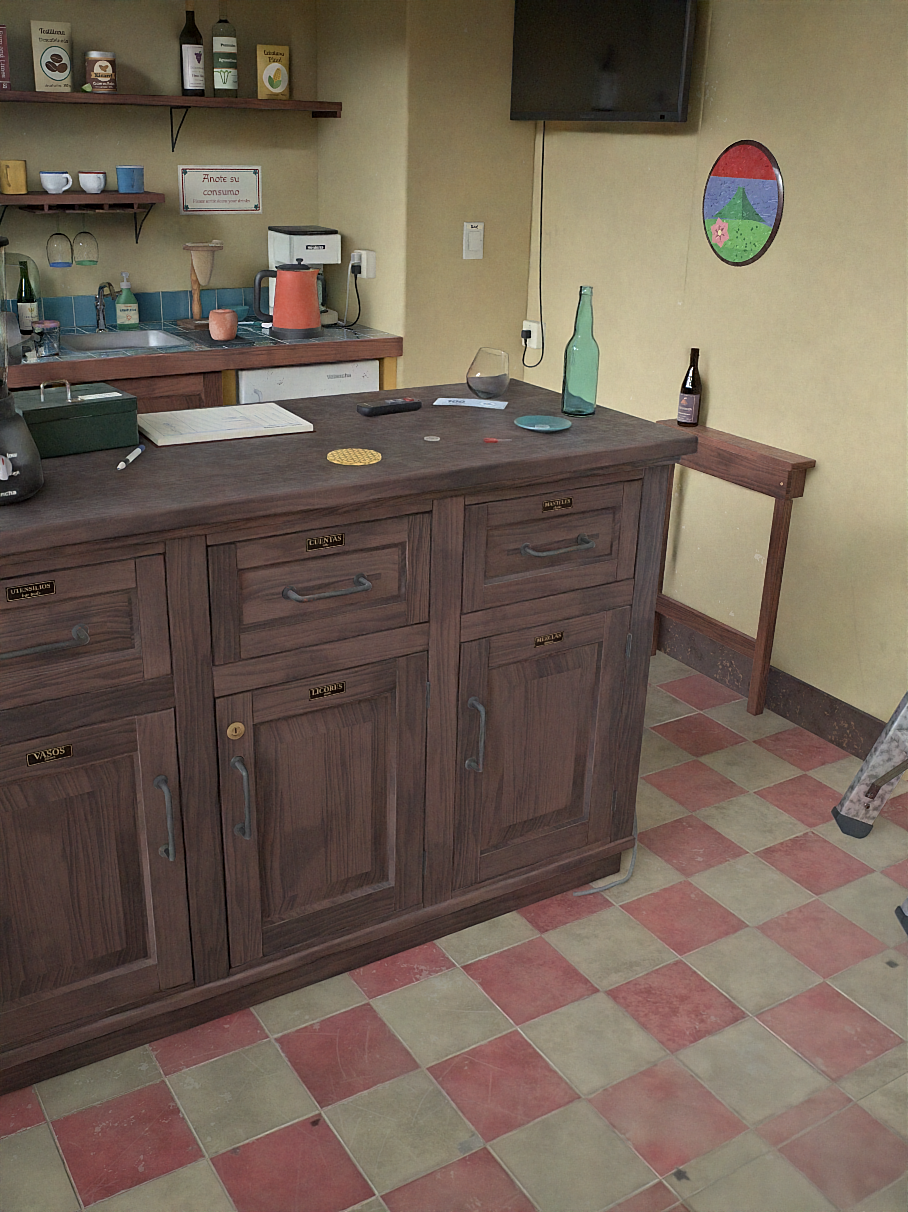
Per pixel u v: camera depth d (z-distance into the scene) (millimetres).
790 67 2949
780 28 2954
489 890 2387
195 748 1916
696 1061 2081
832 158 2891
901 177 2731
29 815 1801
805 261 3019
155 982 2029
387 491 1898
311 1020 2153
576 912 2481
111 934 1952
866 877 2625
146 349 3503
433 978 2273
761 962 2342
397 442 2108
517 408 2402
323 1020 2154
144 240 3915
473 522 2064
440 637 2110
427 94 3605
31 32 3433
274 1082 2007
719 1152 1890
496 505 2079
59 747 1787
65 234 3775
